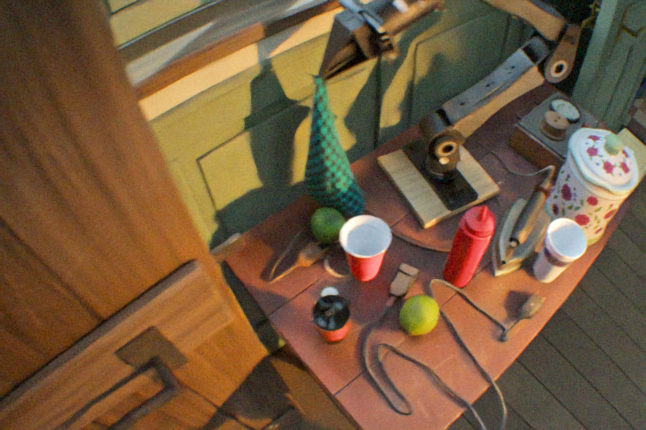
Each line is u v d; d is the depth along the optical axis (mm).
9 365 321
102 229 326
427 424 607
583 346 1358
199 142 681
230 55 599
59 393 371
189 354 550
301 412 1222
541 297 718
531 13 553
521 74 664
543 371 1328
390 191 884
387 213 852
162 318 424
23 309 304
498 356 662
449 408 619
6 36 179
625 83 1364
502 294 730
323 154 679
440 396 633
